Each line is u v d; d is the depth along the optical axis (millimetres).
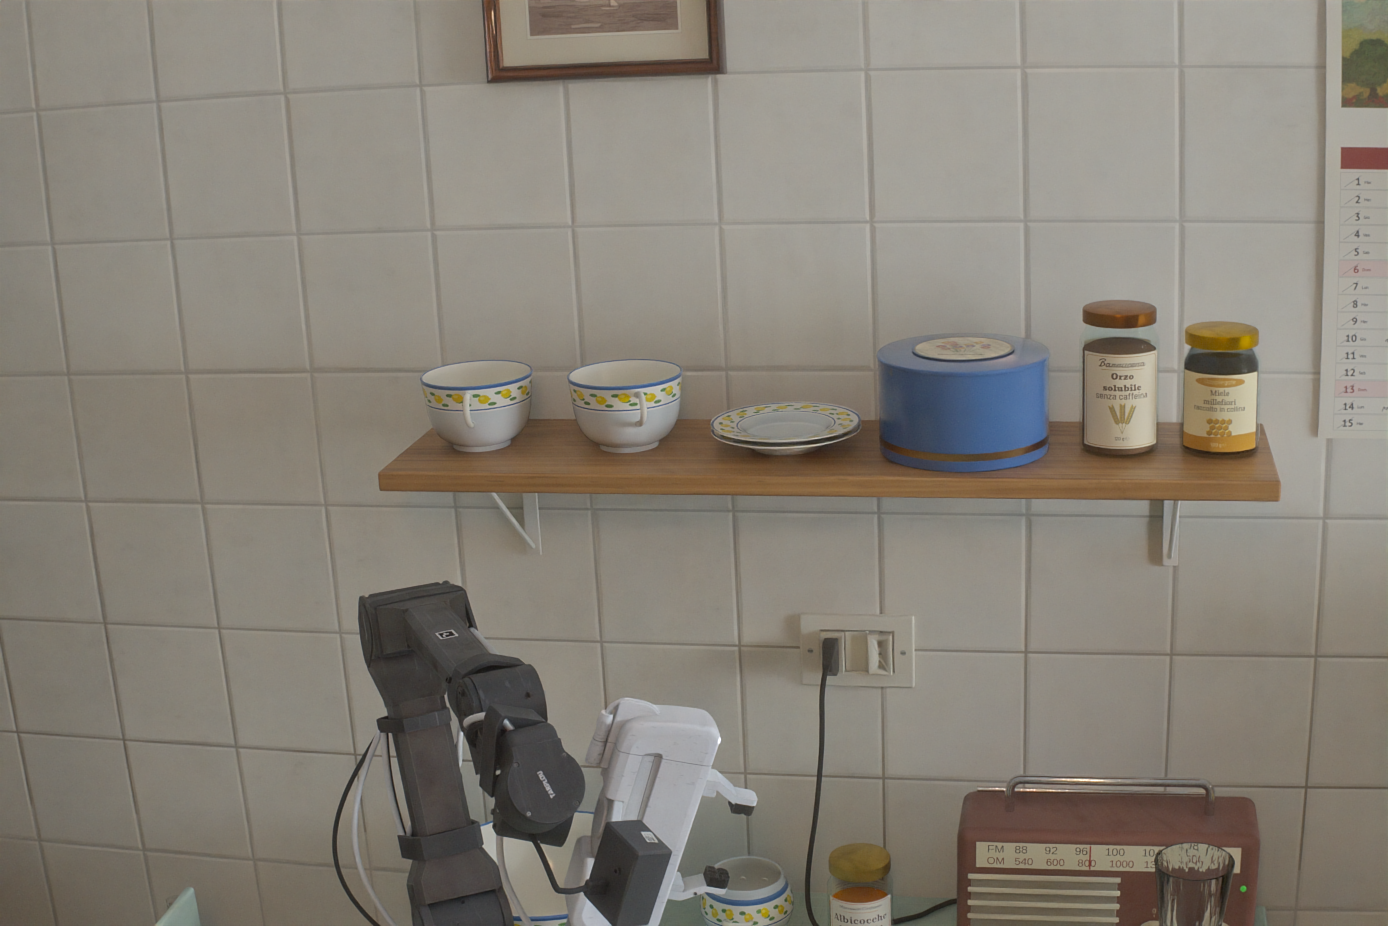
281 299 2009
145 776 2228
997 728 1997
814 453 1813
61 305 2063
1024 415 1729
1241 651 1920
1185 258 1814
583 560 2031
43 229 2040
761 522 1979
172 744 2206
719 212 1890
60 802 2267
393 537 2066
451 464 1838
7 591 2190
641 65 1850
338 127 1939
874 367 1907
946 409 1716
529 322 1963
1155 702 1954
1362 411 1819
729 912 1957
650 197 1899
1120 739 1974
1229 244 1801
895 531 1954
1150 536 1903
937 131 1825
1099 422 1744
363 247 1973
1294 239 1787
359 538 2075
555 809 1369
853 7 1804
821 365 1917
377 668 1704
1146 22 1754
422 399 2011
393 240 1965
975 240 1849
